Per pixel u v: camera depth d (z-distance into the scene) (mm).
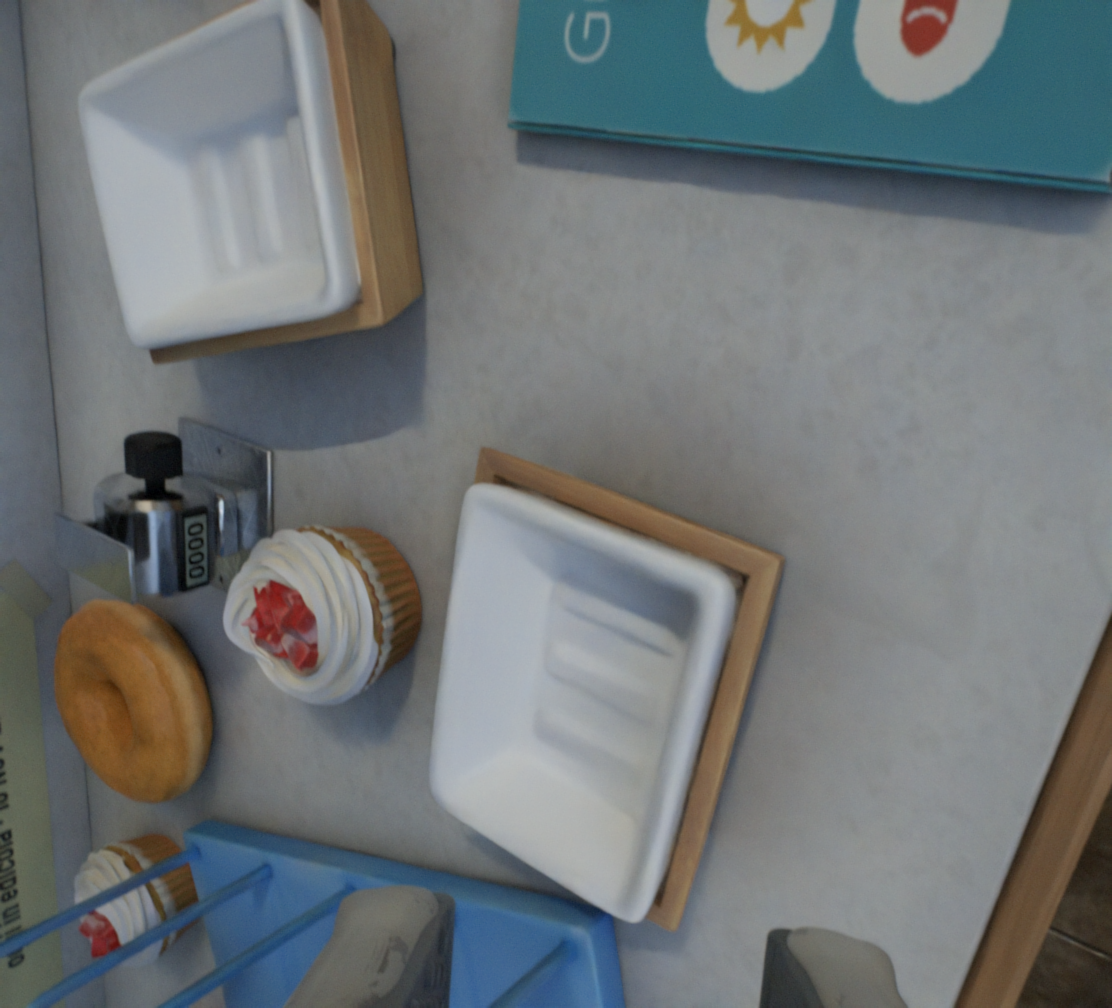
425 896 119
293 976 486
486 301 329
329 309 307
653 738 310
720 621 254
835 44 236
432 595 382
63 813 596
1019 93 217
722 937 344
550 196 304
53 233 464
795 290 267
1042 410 240
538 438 332
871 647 283
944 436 255
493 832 327
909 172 243
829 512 279
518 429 335
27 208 462
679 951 358
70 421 500
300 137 324
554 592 316
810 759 304
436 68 315
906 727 283
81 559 392
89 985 660
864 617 281
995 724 268
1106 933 1031
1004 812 273
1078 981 1063
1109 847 1006
